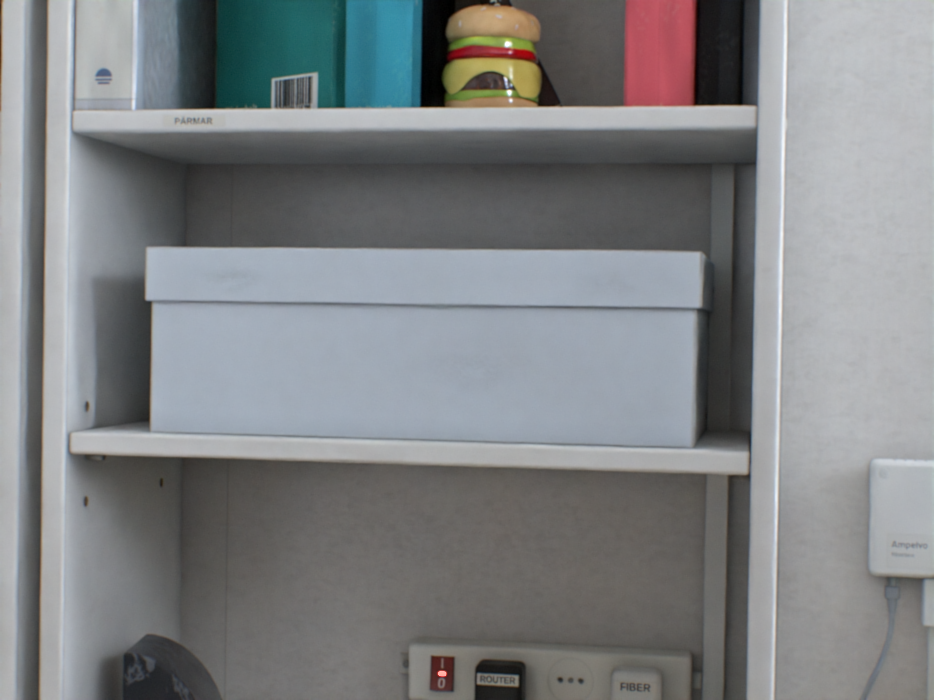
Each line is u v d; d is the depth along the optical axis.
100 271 1.408
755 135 1.288
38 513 1.389
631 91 1.271
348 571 1.595
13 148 1.346
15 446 1.349
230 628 1.617
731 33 1.255
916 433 1.500
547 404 1.289
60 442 1.342
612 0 1.543
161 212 1.548
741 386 1.527
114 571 1.451
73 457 1.360
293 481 1.603
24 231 1.352
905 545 1.473
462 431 1.302
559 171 1.554
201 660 1.622
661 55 1.262
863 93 1.504
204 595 1.621
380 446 1.298
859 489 1.509
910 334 1.500
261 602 1.611
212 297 1.334
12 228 1.347
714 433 1.461
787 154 1.517
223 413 1.338
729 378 1.517
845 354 1.510
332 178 1.593
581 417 1.284
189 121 1.323
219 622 1.618
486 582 1.571
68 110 1.339
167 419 1.347
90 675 1.403
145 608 1.527
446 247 1.574
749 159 1.464
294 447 1.311
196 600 1.622
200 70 1.540
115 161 1.436
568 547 1.557
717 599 1.521
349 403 1.319
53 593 1.345
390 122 1.294
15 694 1.353
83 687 1.389
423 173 1.577
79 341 1.367
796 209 1.516
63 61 1.338
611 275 1.274
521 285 1.287
